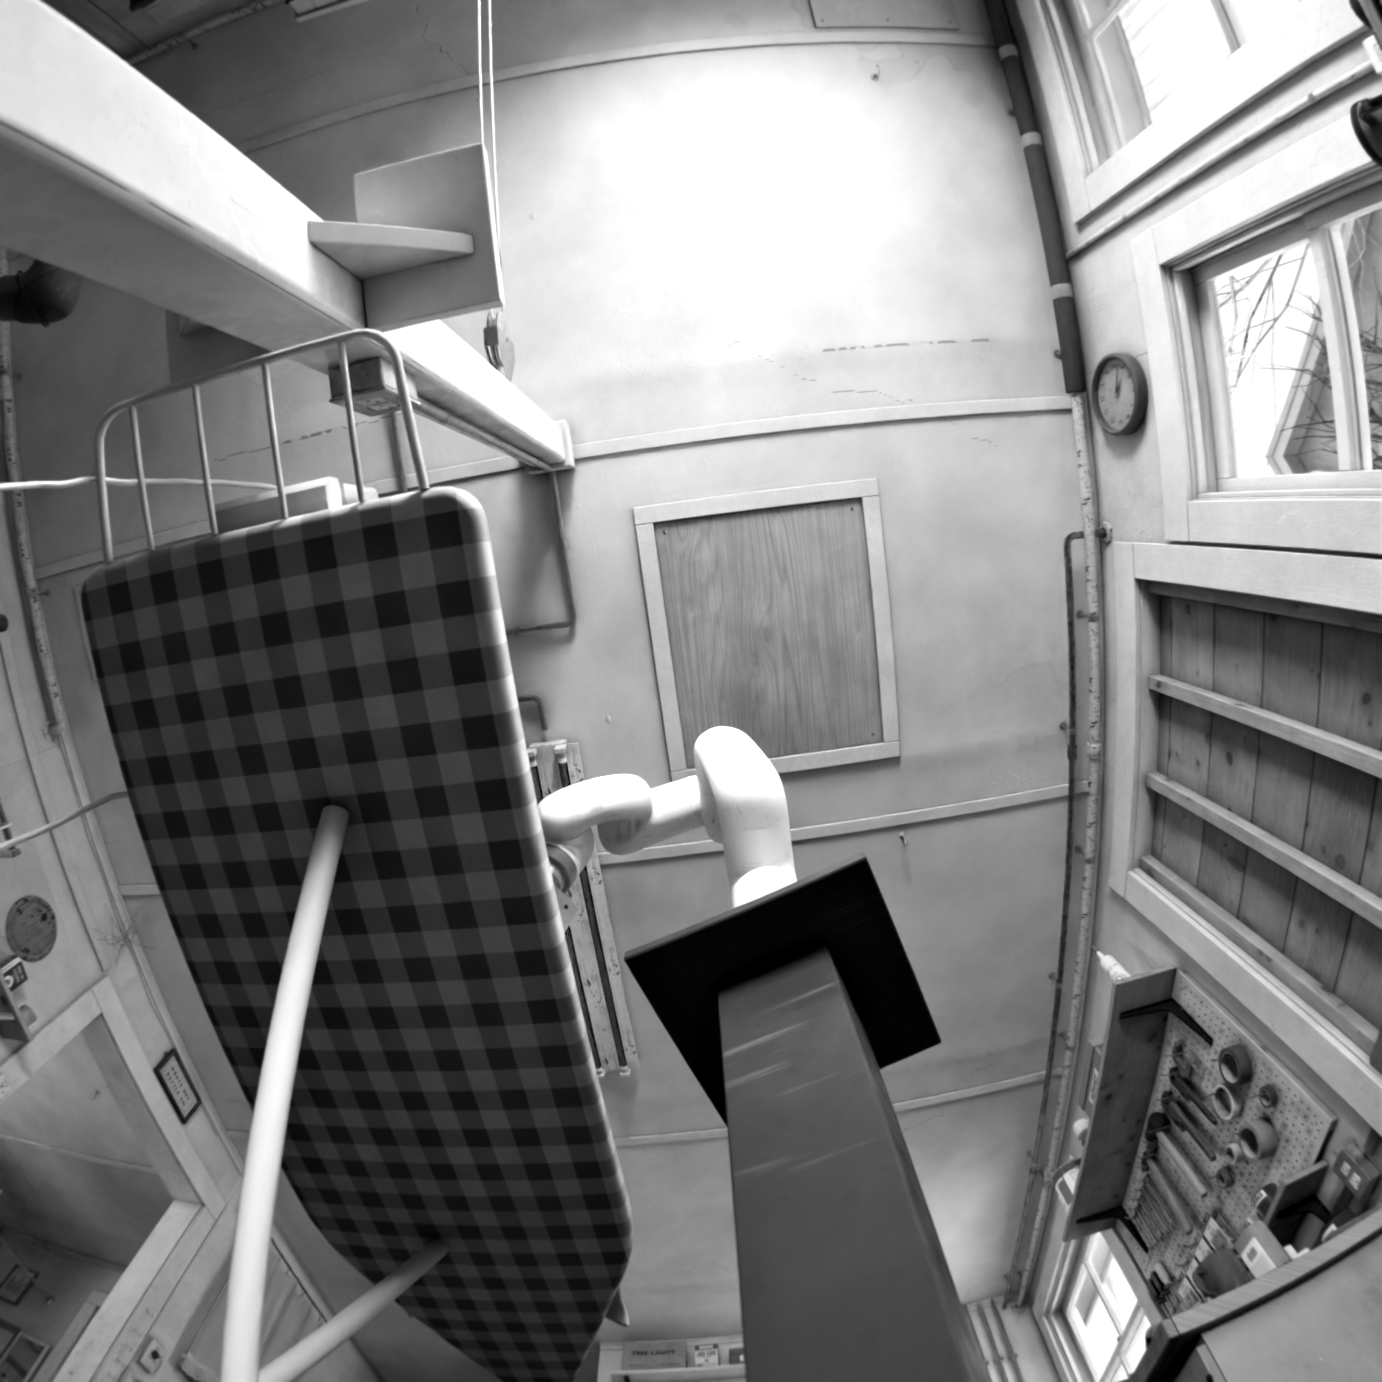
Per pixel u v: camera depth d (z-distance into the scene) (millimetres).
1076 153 1544
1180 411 1447
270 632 504
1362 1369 477
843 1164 349
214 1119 2447
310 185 1777
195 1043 2383
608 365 1897
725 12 1667
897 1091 2372
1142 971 1891
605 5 1664
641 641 2050
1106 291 1640
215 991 571
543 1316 660
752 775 791
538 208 1804
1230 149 1021
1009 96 1702
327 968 562
